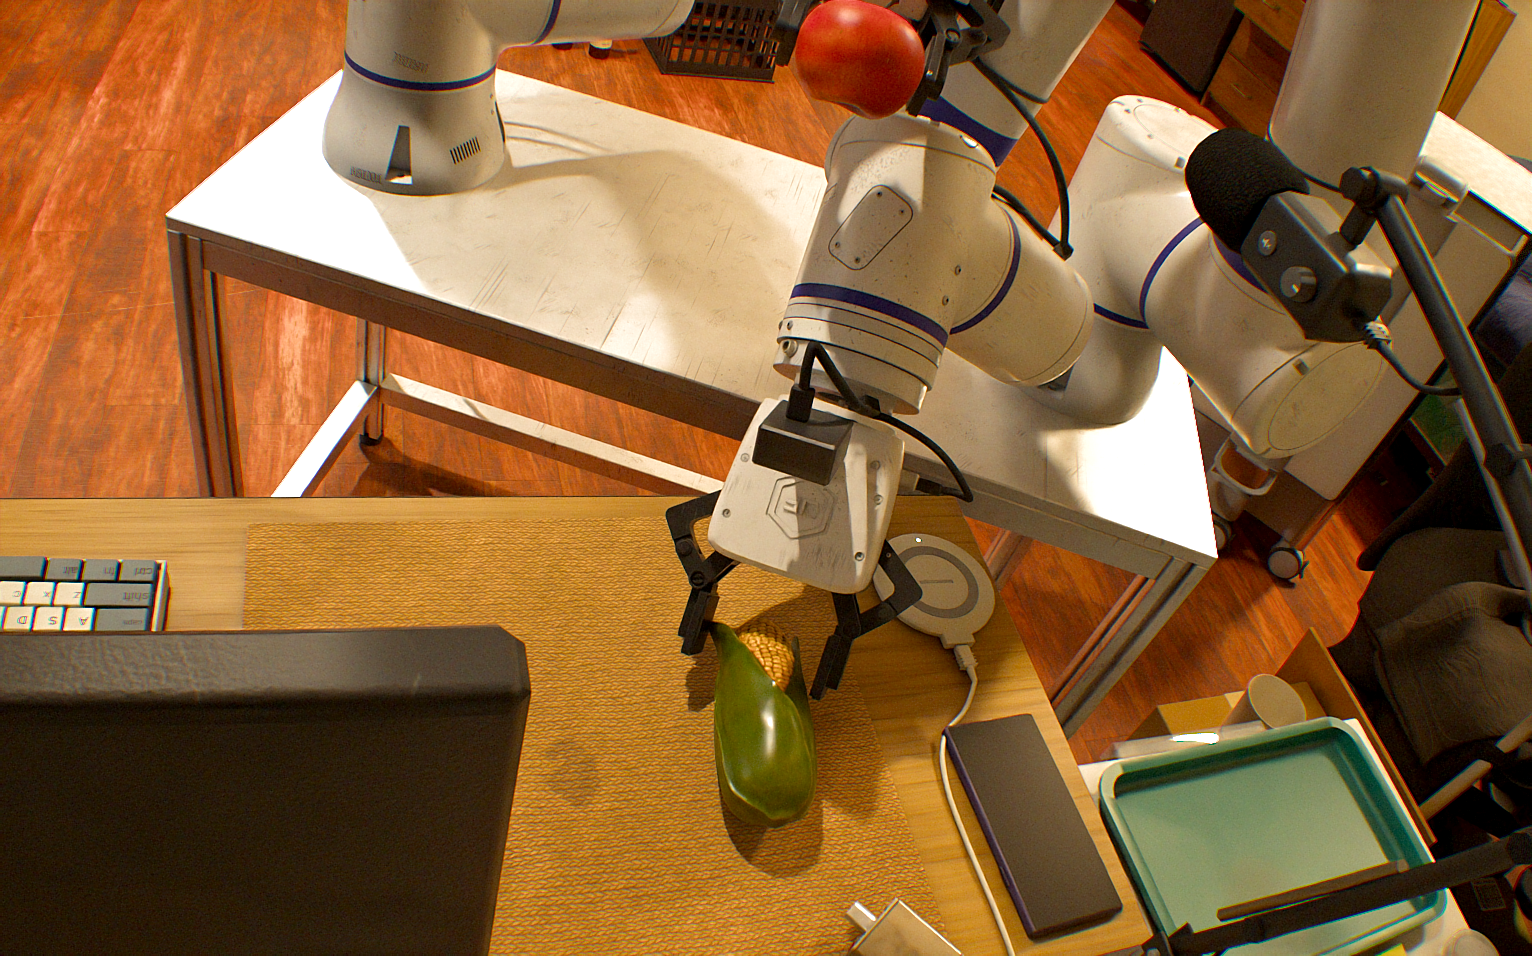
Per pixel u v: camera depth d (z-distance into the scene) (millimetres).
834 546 638
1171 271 912
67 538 643
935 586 801
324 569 679
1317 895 476
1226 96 3946
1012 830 668
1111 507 1008
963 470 989
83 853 129
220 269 996
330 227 1006
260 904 149
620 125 1276
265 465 1671
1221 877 782
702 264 1110
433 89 1015
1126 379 1072
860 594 788
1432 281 418
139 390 1705
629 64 2970
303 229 994
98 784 117
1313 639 1472
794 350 642
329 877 147
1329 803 860
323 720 118
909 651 763
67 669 109
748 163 1285
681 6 1111
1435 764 1390
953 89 750
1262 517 2080
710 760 658
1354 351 824
